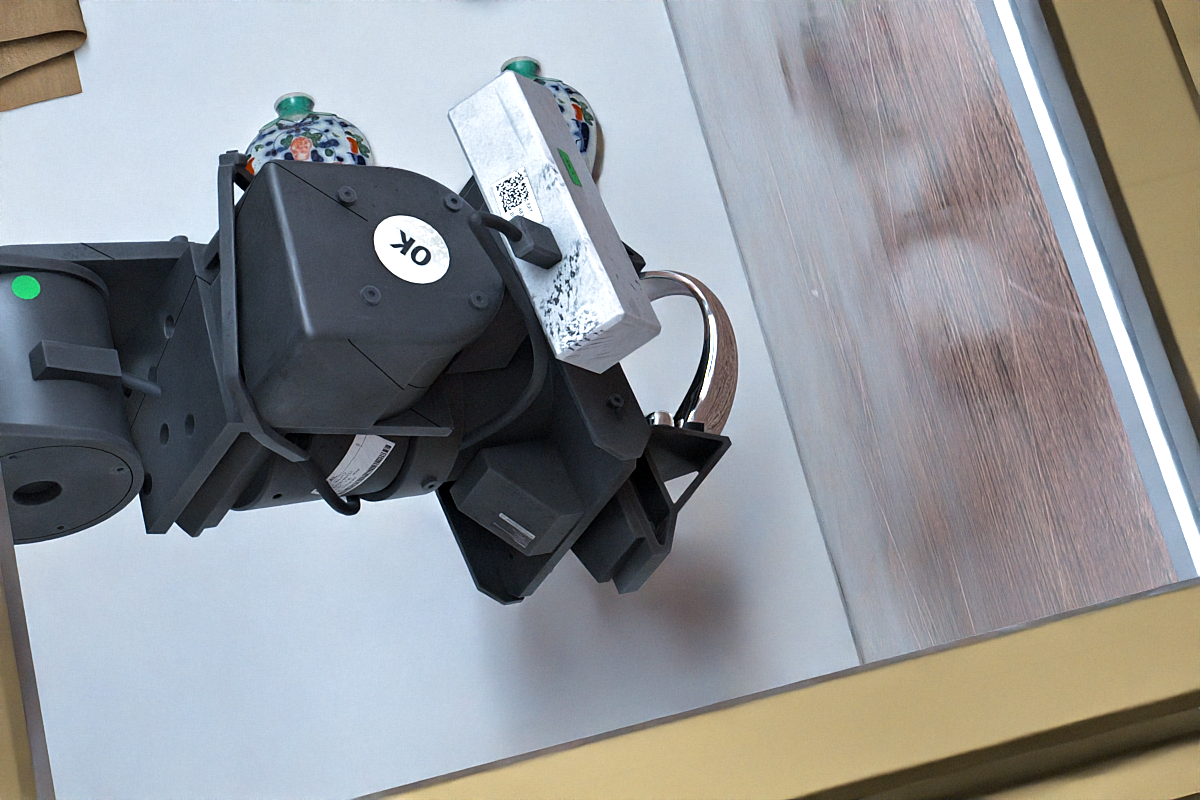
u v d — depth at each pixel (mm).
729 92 1227
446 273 1006
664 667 1235
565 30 1375
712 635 1241
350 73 1363
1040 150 465
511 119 1032
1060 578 777
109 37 1369
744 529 1263
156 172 1337
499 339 1054
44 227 1323
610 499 1090
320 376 987
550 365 1088
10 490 990
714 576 1253
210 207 1330
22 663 380
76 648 1234
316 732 1219
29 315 996
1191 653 395
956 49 748
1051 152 460
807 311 1148
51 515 1009
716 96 1276
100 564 1251
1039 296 720
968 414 854
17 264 1000
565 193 1018
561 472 1083
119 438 990
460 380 1063
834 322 1081
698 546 1259
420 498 1267
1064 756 394
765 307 1281
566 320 1007
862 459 1094
